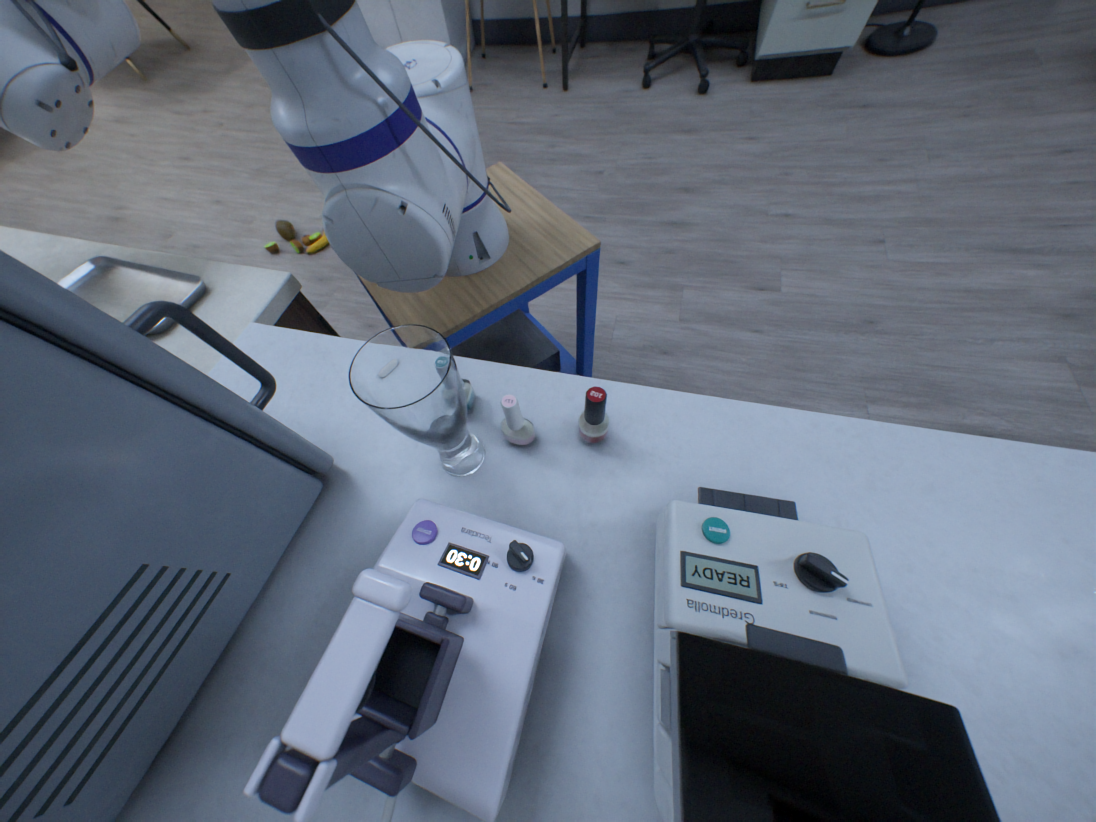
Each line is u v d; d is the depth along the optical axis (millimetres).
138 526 238
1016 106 1767
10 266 178
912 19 2046
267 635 323
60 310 192
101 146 2494
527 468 368
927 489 325
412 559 287
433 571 280
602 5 2451
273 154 2326
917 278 1410
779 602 242
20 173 2388
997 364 1226
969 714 262
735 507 294
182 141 2469
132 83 2886
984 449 336
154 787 288
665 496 341
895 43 2062
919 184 1628
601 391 316
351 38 389
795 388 1254
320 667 161
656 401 388
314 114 403
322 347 472
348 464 391
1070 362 1209
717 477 345
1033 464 328
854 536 255
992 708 263
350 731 180
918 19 2184
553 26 2576
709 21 2315
